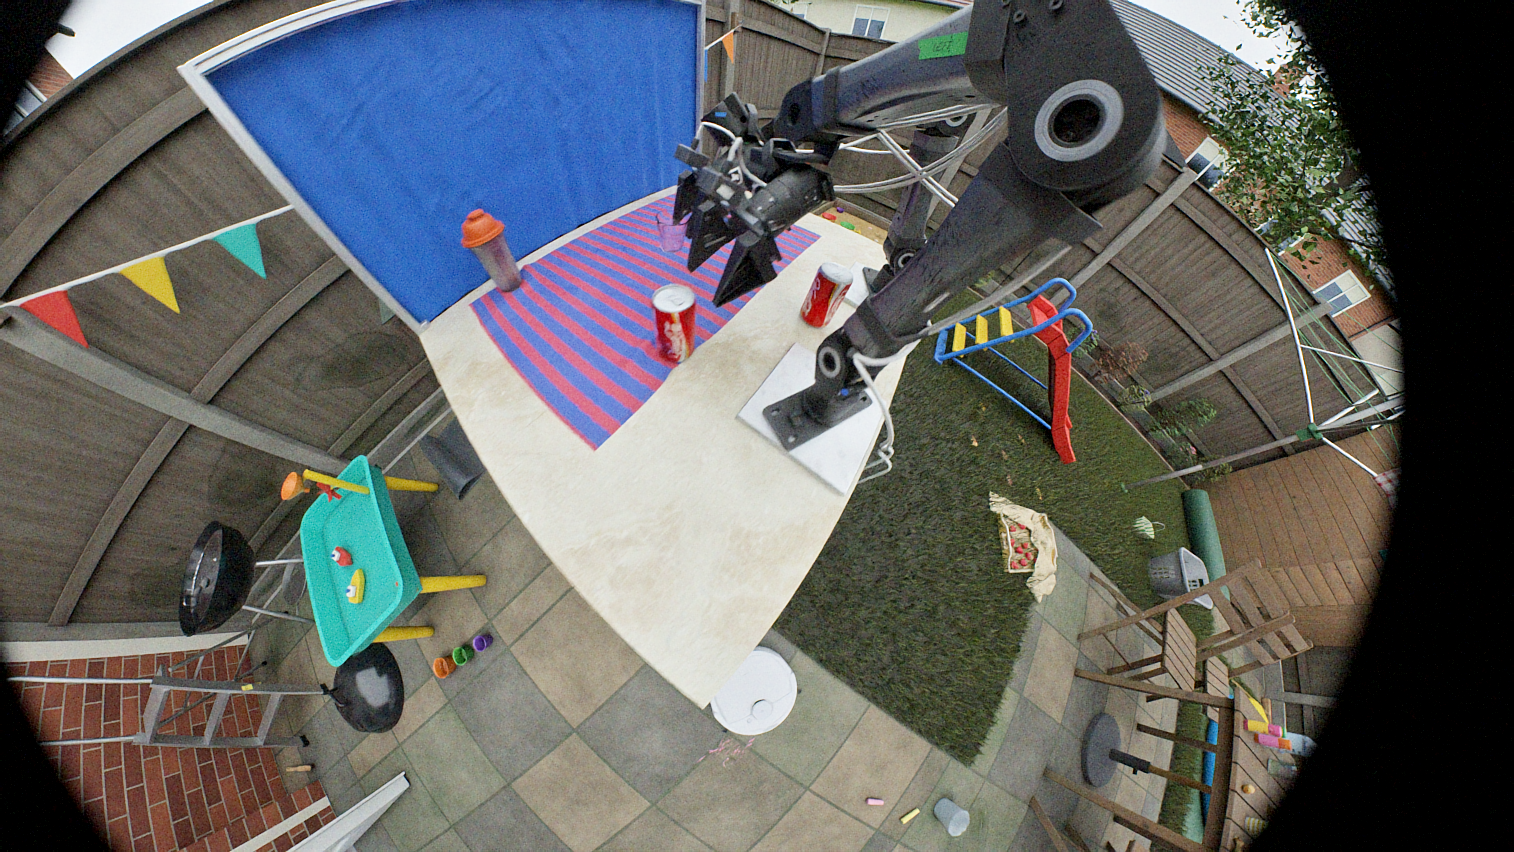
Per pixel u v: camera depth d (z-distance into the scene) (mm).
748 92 1478
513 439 385
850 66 123
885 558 976
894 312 193
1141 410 1086
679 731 687
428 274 483
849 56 1428
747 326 489
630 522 326
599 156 619
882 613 861
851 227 2056
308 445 790
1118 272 921
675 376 436
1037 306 1012
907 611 848
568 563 300
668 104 629
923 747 533
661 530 321
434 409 1336
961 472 1130
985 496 1055
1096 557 713
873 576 944
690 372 439
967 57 58
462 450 1275
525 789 523
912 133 1613
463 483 1136
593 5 313
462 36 232
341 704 458
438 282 512
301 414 724
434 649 783
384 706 562
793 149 278
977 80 65
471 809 435
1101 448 1083
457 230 481
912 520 1021
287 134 147
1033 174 64
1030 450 1154
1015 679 576
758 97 1569
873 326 219
